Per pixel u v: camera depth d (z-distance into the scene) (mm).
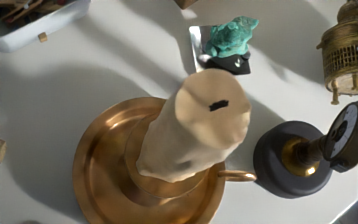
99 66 724
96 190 658
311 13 816
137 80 729
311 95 776
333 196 738
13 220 646
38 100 694
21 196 656
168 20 764
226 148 366
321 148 612
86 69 719
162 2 770
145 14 760
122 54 735
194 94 372
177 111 363
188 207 675
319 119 767
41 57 711
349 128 548
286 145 691
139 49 743
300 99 770
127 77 727
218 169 680
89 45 730
